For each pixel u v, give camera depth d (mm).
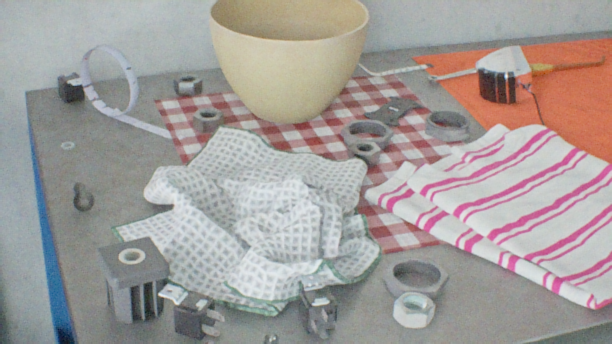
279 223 879
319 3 1164
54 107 1134
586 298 824
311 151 1057
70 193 967
